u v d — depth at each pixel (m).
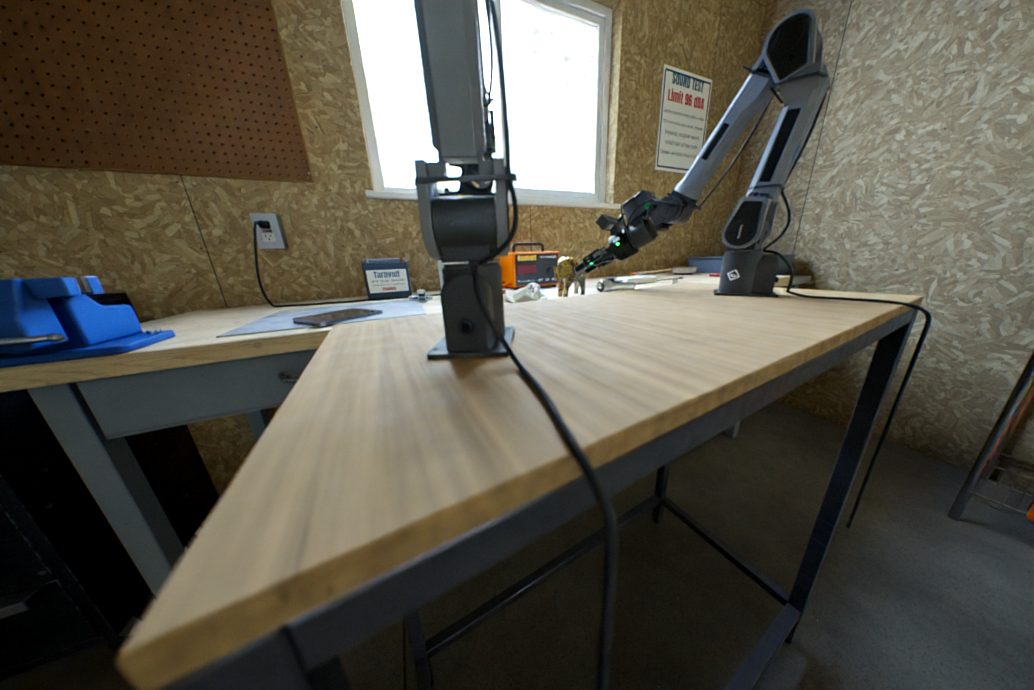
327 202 1.013
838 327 0.308
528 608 0.820
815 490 1.178
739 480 1.245
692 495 1.178
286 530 0.096
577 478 0.136
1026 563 0.883
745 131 1.812
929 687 0.645
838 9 1.386
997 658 0.685
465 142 0.237
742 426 1.624
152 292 0.887
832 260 1.537
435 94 0.223
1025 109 1.024
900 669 0.674
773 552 0.944
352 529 0.095
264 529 0.096
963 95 1.127
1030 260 1.056
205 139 0.838
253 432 1.014
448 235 0.258
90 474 0.504
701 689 0.655
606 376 0.207
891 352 0.492
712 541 0.863
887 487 1.179
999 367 1.144
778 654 0.707
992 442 0.937
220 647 0.075
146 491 0.565
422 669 0.613
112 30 0.725
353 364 0.253
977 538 0.963
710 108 1.646
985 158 1.105
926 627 0.746
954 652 0.698
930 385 1.305
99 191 0.795
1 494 0.558
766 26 1.641
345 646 0.095
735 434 1.521
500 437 0.141
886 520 1.038
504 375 0.216
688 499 1.159
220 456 1.067
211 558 0.087
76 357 0.422
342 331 0.381
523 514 0.122
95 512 0.693
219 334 0.550
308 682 0.092
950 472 1.243
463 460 0.126
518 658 0.718
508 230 0.264
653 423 0.153
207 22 0.786
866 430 0.535
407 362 0.252
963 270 1.185
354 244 1.079
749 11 1.591
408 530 0.095
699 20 1.470
